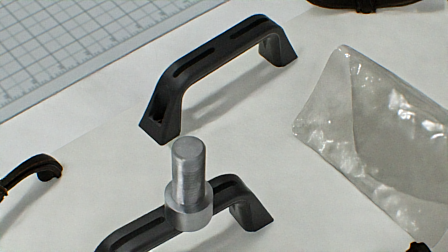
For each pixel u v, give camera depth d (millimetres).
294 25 742
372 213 627
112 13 740
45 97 679
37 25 728
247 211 594
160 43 724
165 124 647
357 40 735
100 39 720
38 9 740
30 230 605
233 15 749
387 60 722
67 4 745
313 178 644
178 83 633
